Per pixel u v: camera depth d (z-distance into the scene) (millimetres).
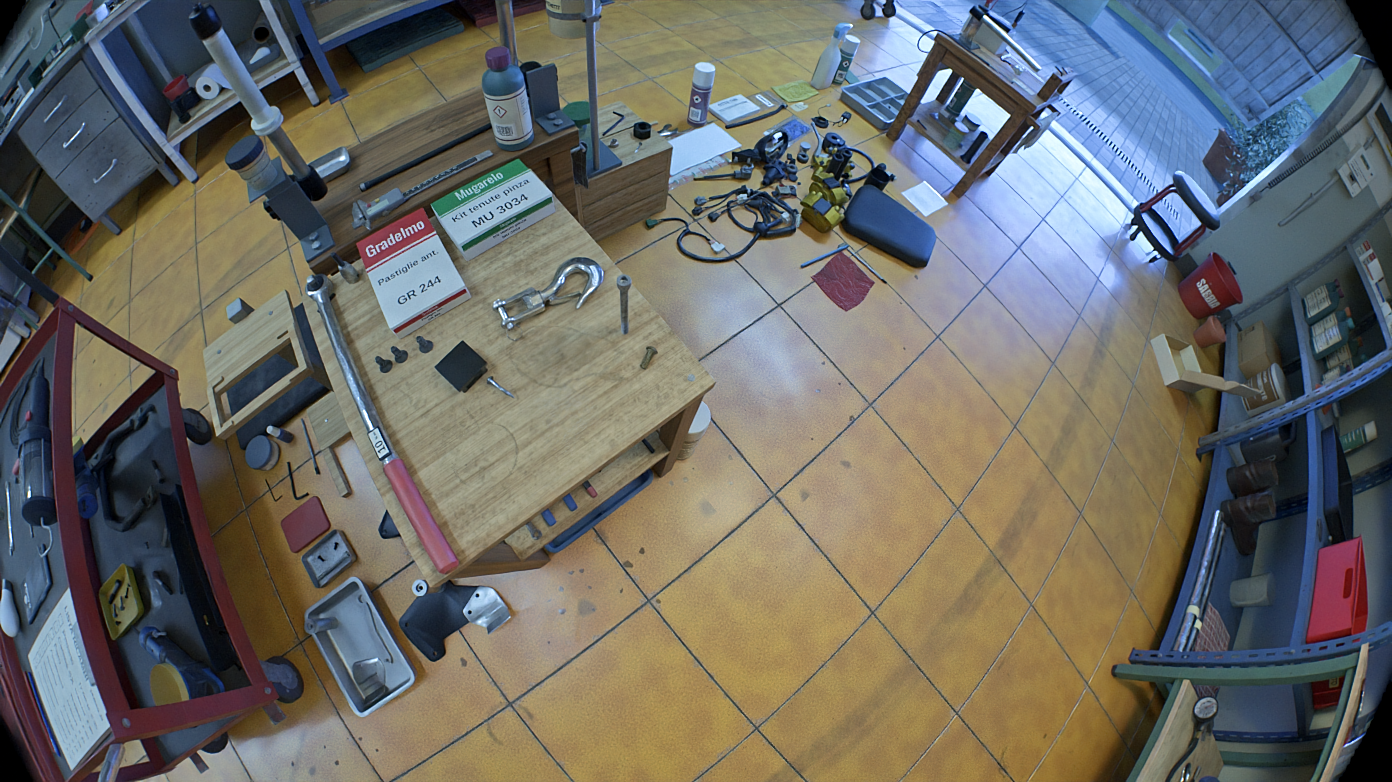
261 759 520
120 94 643
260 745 533
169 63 898
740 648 764
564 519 598
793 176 1259
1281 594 637
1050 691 762
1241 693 565
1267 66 852
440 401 400
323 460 790
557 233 493
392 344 416
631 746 671
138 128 762
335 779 547
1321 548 418
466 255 456
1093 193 1625
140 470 554
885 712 734
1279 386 925
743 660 756
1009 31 980
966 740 714
